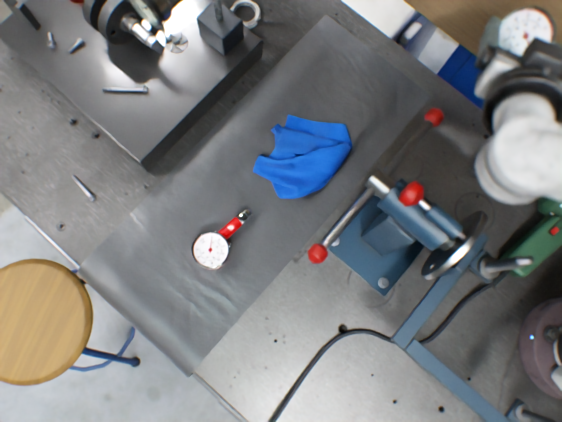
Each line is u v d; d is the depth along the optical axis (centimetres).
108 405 153.6
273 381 71.6
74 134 78.3
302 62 82.6
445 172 79.6
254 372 71.7
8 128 78.1
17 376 103.7
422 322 60.0
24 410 152.2
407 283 75.5
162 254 74.8
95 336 157.9
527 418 57.6
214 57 75.5
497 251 77.1
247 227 76.1
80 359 156.2
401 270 74.8
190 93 74.1
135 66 74.7
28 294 107.6
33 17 72.9
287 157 77.6
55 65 74.2
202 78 74.7
